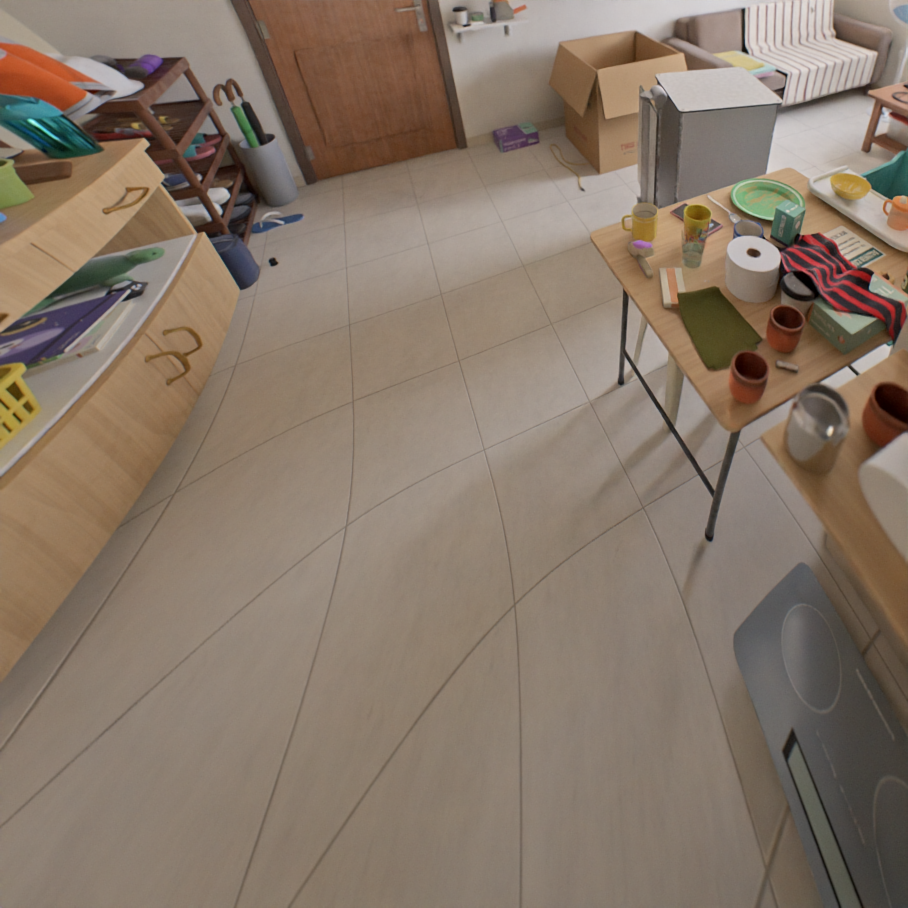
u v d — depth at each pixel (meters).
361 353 1.982
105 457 1.512
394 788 1.227
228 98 2.439
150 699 1.385
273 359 1.965
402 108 3.139
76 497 1.465
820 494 0.770
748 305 1.257
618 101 2.838
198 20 2.471
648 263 1.365
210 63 2.565
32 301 1.393
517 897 1.163
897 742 1.243
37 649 1.501
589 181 3.063
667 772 1.204
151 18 2.415
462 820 1.198
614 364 1.931
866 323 1.109
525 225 2.692
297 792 1.255
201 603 1.456
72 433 1.443
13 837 1.346
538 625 1.306
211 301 1.958
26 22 2.340
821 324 1.164
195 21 2.469
